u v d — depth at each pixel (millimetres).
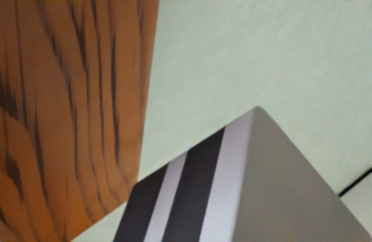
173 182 77
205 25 186
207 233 64
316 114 292
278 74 238
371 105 334
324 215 78
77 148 153
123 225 76
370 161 411
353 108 319
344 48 261
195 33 185
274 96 249
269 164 74
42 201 159
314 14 224
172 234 68
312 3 218
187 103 210
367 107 332
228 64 210
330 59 260
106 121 153
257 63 222
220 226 64
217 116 230
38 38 119
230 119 239
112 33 132
